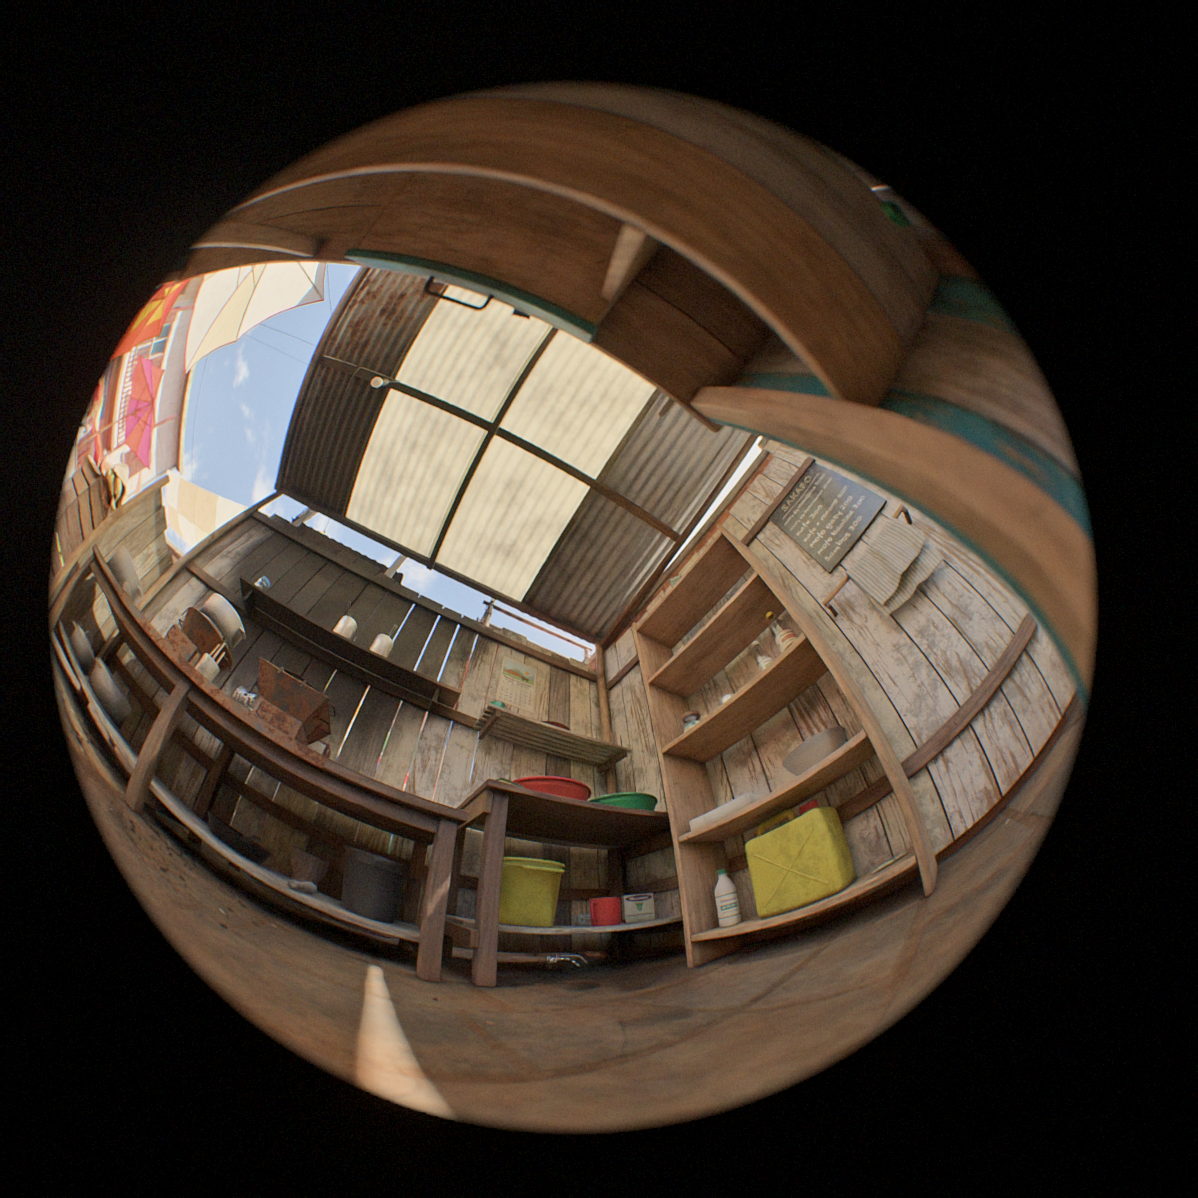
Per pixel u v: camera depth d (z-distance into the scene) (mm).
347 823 880
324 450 1725
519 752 1611
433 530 2138
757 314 376
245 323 808
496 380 1665
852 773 678
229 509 2082
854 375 164
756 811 726
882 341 132
